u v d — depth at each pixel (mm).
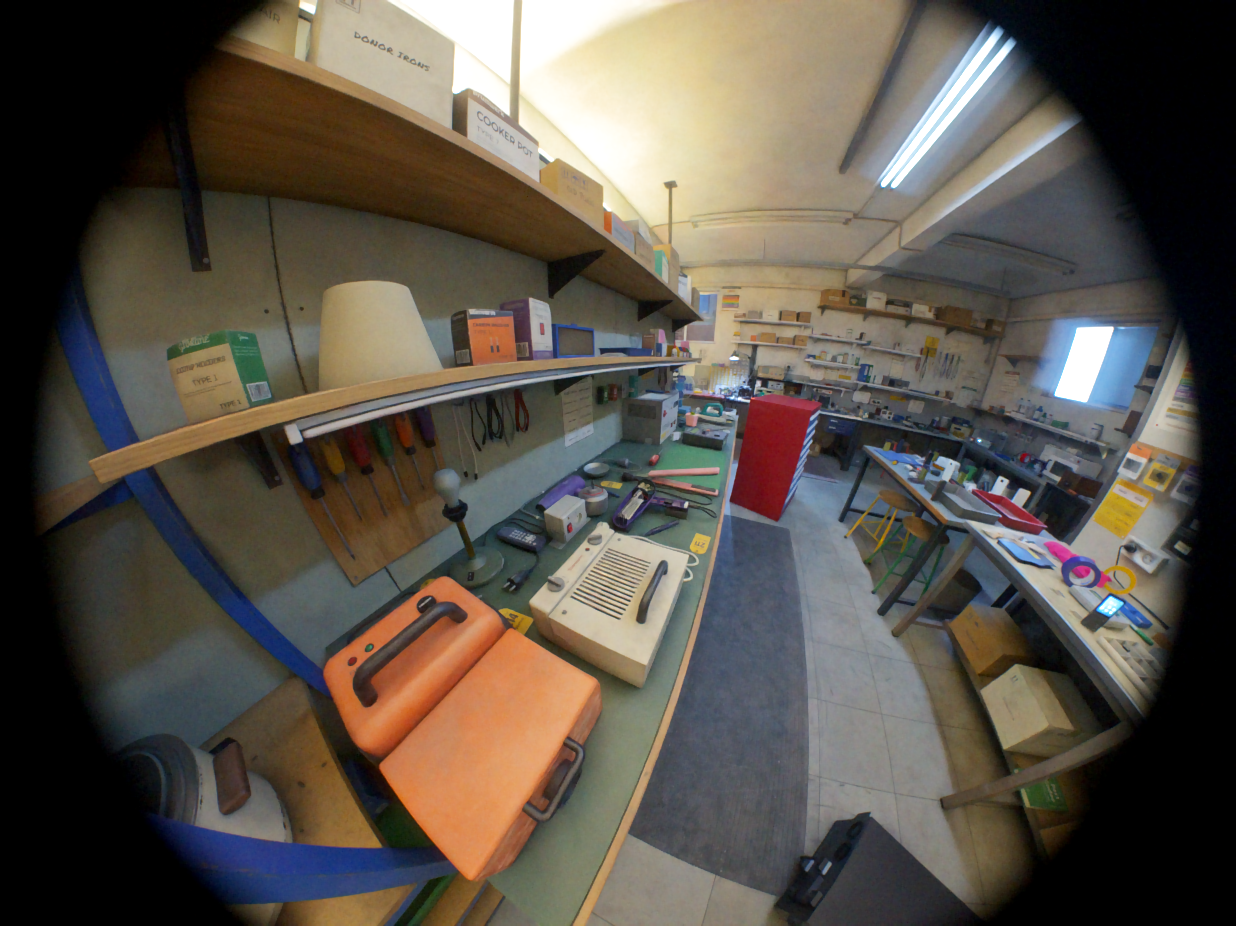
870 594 1290
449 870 156
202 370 124
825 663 976
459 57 434
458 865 95
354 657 214
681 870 404
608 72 624
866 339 2744
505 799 147
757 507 2202
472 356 412
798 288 2910
